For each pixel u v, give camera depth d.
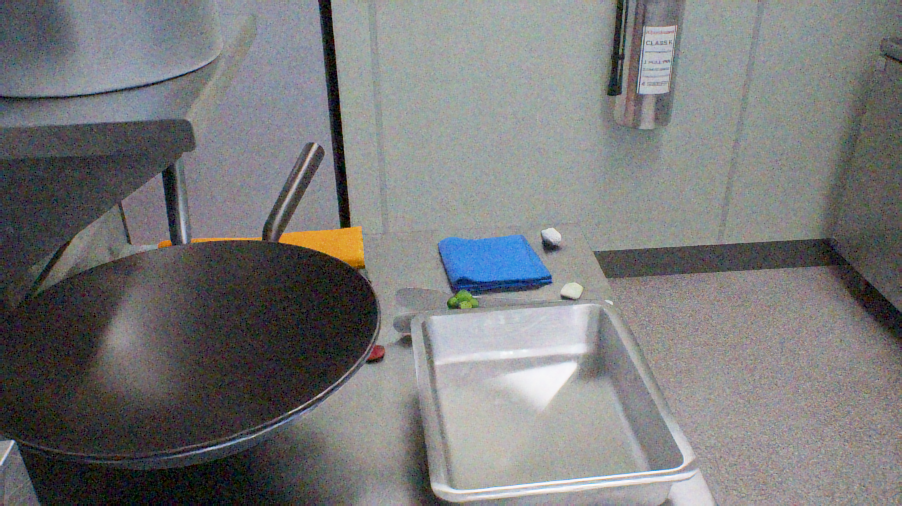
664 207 2.806
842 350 2.525
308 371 0.894
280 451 0.885
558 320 1.022
